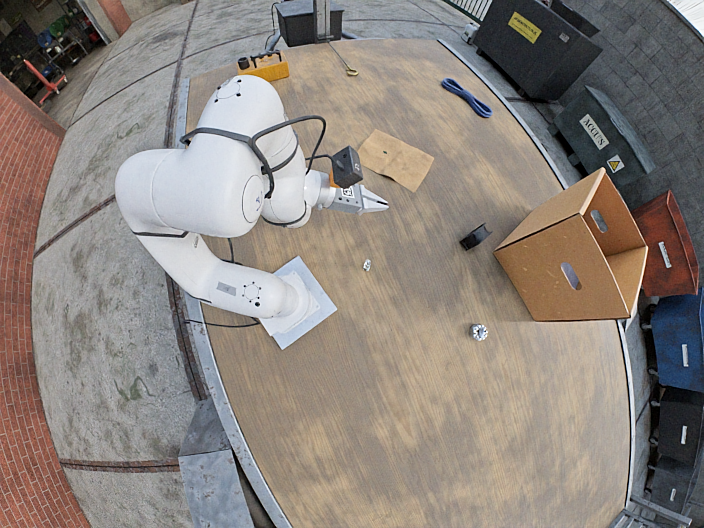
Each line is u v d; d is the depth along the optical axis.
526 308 0.614
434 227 0.663
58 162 1.249
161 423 0.849
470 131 0.799
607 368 0.564
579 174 1.542
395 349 0.565
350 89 0.815
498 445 0.493
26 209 0.922
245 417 0.491
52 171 1.218
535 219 0.555
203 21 1.993
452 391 0.540
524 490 0.438
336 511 0.427
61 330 0.885
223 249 0.605
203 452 0.436
